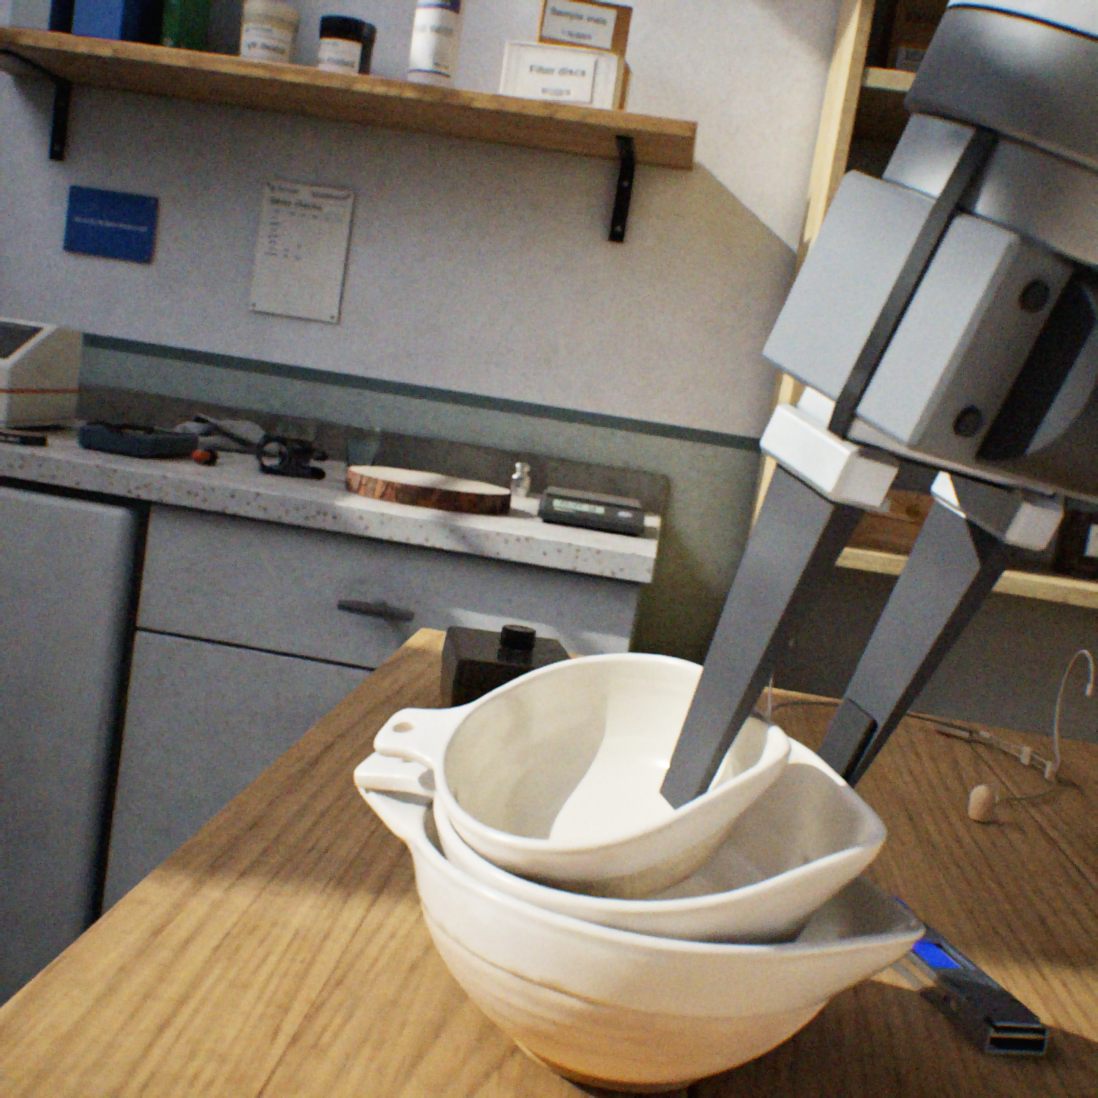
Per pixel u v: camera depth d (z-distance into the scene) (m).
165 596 1.700
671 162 2.104
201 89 2.105
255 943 0.369
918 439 0.268
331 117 2.176
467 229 2.204
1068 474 0.276
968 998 0.385
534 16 2.158
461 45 2.174
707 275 2.173
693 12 2.132
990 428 0.276
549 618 1.653
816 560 0.295
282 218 2.227
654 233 2.174
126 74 2.076
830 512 0.290
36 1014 0.315
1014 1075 0.361
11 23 1.973
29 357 1.895
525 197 2.189
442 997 0.355
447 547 1.633
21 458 1.676
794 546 0.298
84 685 1.702
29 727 1.715
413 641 0.799
